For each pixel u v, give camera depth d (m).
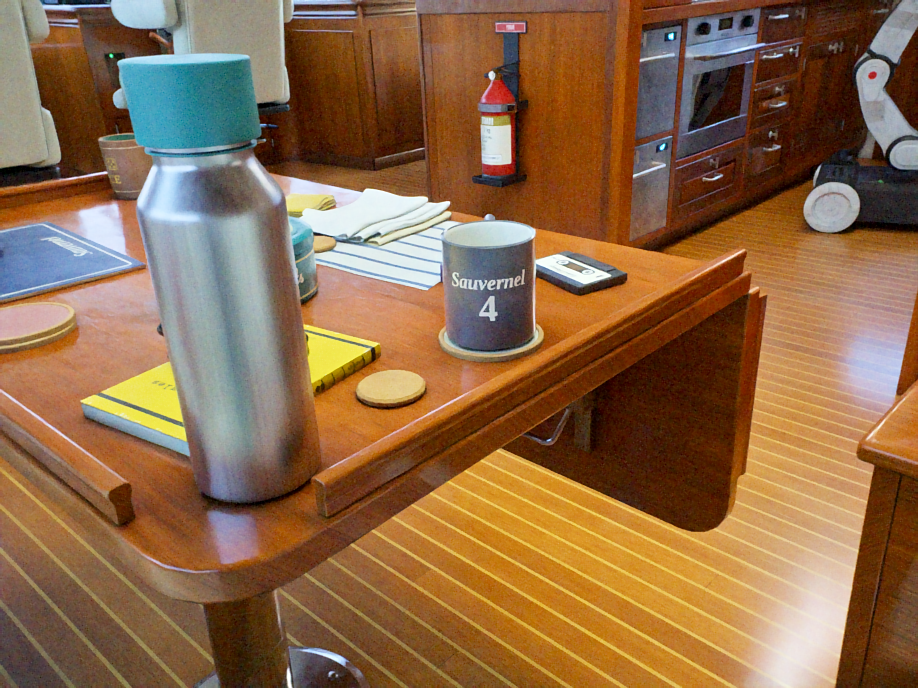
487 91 2.519
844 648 0.745
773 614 1.387
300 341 0.481
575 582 1.470
